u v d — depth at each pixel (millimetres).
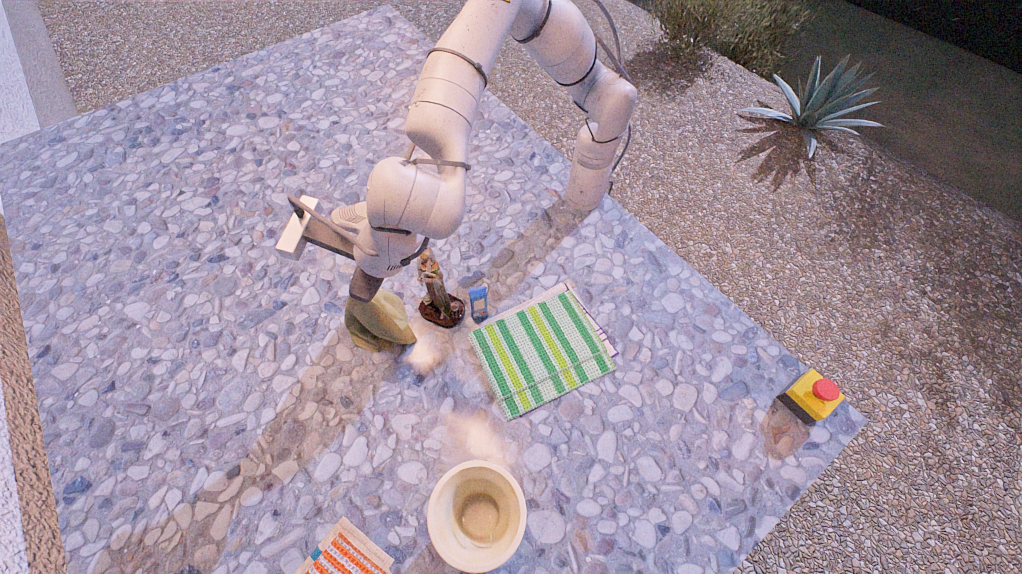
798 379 802
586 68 683
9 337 1022
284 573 682
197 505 733
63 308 929
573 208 1063
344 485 747
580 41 625
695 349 871
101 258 996
